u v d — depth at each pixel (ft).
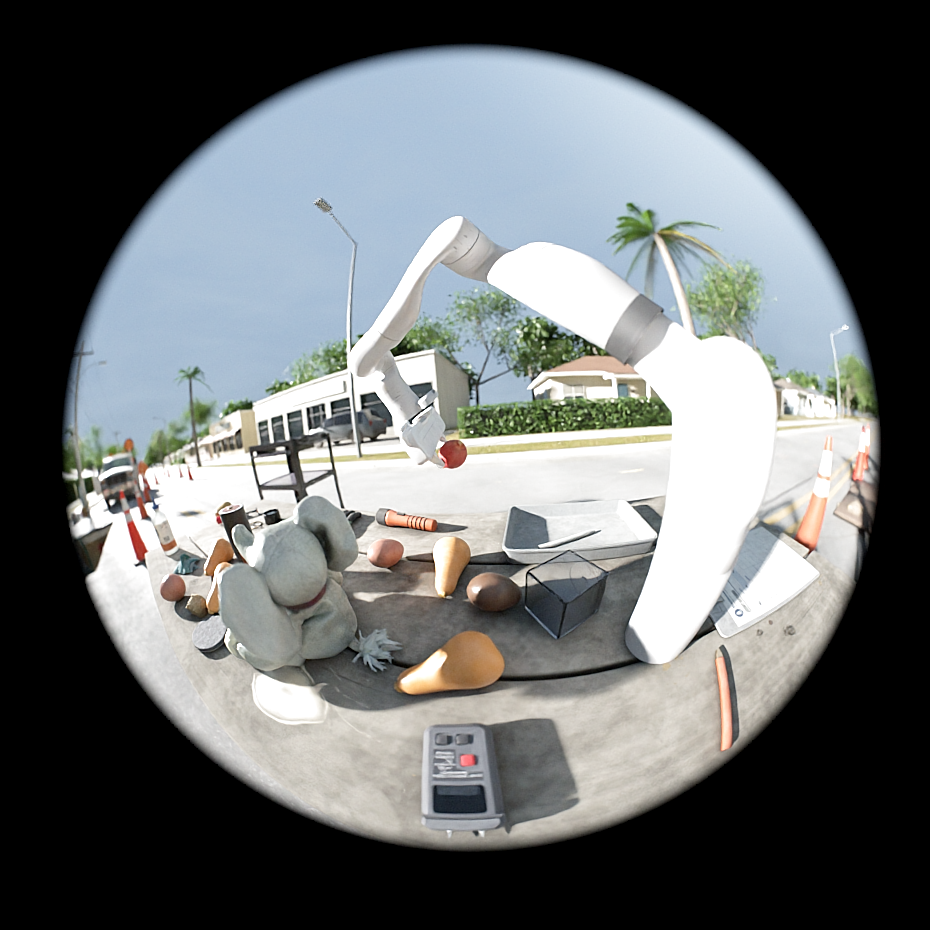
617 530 1.373
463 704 0.434
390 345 1.375
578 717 0.308
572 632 0.694
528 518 1.795
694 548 0.366
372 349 1.350
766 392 0.197
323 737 0.193
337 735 0.223
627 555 1.075
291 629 0.412
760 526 0.695
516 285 0.710
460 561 1.166
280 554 0.496
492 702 0.436
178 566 0.639
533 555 1.200
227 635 0.351
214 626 0.408
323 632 0.569
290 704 0.269
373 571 1.248
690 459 0.382
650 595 0.493
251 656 0.315
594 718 0.284
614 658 0.499
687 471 0.392
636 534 1.253
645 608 0.500
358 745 0.209
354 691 0.436
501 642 0.715
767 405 0.200
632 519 1.372
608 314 0.553
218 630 0.403
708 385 0.310
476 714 0.390
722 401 0.288
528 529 1.632
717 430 0.310
